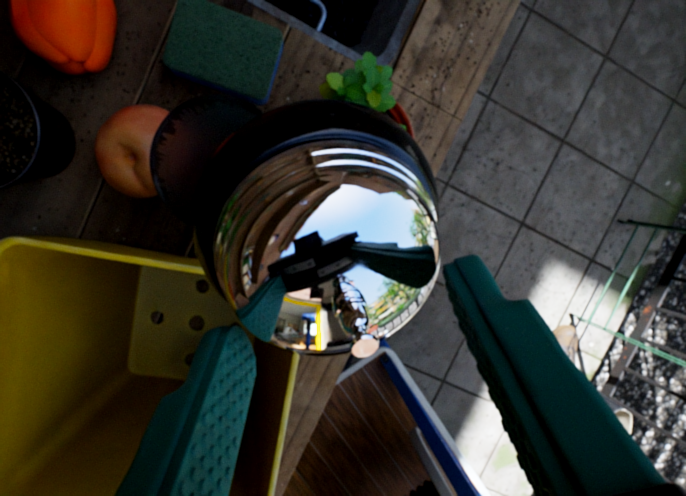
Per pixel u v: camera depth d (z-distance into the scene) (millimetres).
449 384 1447
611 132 1402
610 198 1435
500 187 1376
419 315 1396
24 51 371
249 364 128
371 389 1242
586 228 1437
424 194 117
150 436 93
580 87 1368
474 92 431
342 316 102
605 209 1438
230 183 112
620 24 1360
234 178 111
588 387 69
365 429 1256
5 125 319
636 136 1417
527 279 1433
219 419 103
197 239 124
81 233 402
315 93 409
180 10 355
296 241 99
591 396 67
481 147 1349
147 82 389
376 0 491
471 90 430
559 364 75
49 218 392
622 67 1380
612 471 57
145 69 387
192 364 114
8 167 324
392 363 1159
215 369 108
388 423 1264
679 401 1588
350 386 1232
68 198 392
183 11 355
